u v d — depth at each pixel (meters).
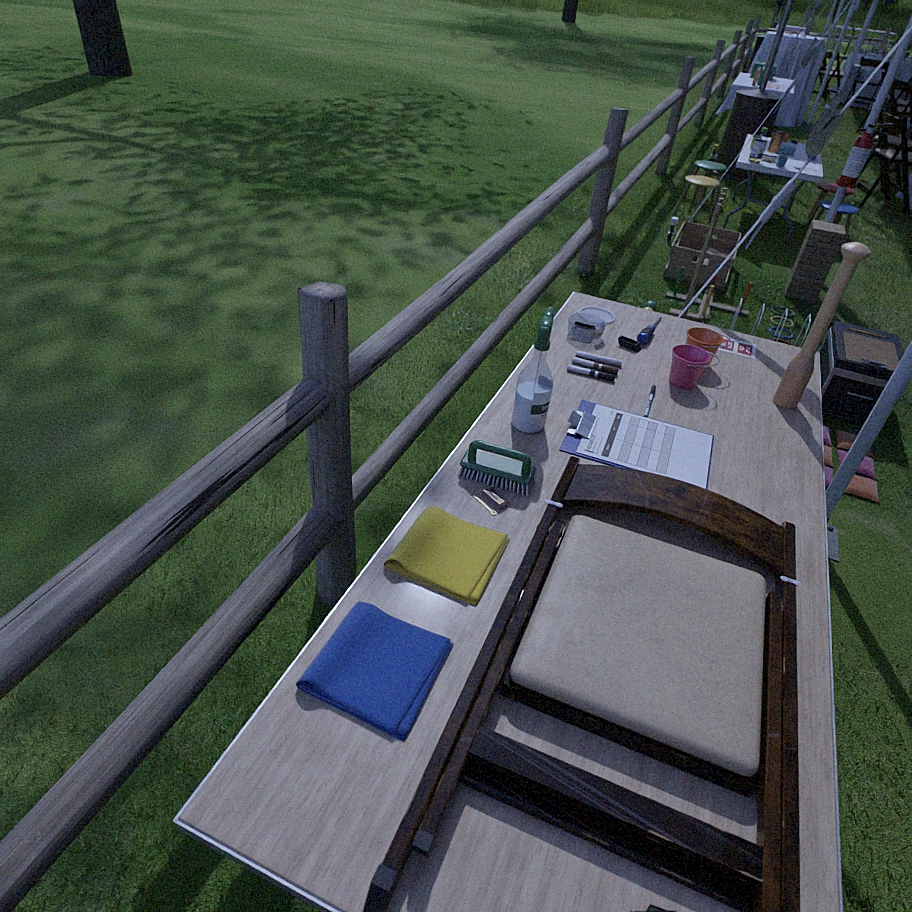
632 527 1.266
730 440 1.534
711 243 4.689
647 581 1.078
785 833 0.789
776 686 0.949
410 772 0.854
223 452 1.271
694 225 4.670
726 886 0.764
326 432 1.594
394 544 1.176
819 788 0.885
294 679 0.946
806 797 0.873
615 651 0.962
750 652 0.984
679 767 0.885
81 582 1.009
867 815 1.629
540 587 1.125
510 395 1.608
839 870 0.807
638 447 1.470
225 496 1.268
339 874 0.754
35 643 0.940
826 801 0.871
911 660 2.022
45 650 0.952
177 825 0.789
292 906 1.373
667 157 6.475
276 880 0.749
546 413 1.469
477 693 0.918
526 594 1.046
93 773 1.183
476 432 1.472
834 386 3.033
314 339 1.448
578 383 1.682
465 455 1.339
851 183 4.213
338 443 1.627
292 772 0.841
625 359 1.807
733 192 6.286
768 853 0.765
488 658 0.949
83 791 1.163
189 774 1.566
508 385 1.644
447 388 2.373
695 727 0.877
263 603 1.538
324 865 0.760
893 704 1.891
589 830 0.801
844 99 11.921
